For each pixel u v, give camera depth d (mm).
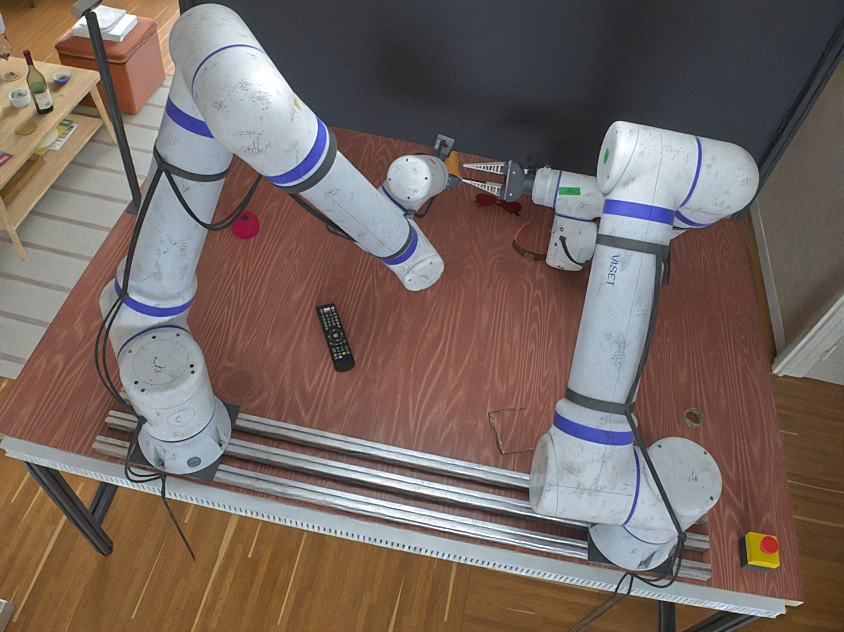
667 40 1810
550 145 2153
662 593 1400
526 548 1426
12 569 2059
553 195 1710
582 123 2068
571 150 2153
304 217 1960
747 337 1884
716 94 1907
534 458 1340
